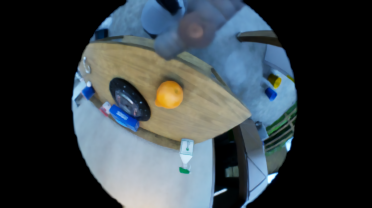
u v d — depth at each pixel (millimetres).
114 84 178
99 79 176
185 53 636
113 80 164
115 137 351
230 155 2819
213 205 732
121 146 344
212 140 789
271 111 1137
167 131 431
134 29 486
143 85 192
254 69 670
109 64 130
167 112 275
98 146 206
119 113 318
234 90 1048
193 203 240
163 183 320
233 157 2596
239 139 1155
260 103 1077
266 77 645
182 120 302
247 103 1179
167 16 317
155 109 273
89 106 270
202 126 320
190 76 158
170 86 135
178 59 143
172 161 474
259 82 773
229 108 212
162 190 275
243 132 1197
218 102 202
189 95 200
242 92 1031
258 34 173
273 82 511
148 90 205
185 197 277
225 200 817
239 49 573
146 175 311
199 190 348
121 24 345
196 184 388
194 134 405
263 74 643
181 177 403
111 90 205
